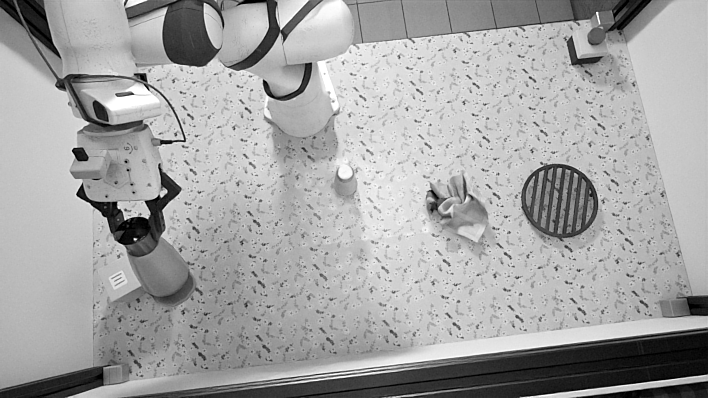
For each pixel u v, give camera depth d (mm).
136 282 985
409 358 849
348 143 1136
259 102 1159
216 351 1038
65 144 1022
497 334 1043
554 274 1069
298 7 774
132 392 828
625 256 1077
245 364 1032
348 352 1036
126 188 634
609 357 458
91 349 1032
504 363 457
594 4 1830
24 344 824
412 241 1086
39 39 963
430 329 1046
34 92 933
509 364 457
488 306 1055
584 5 1896
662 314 1050
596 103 1155
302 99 976
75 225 1025
